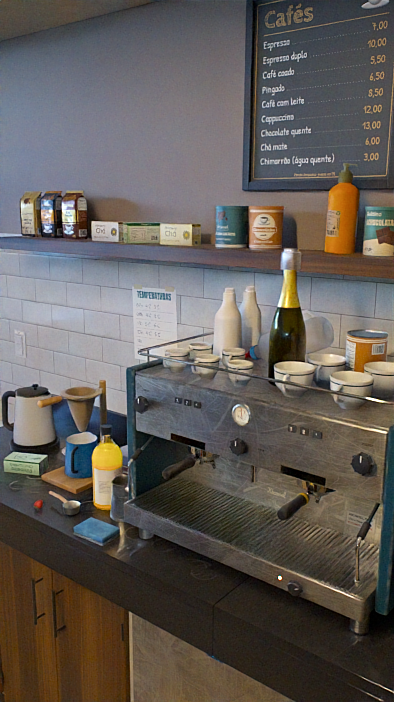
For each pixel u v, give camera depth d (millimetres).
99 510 1869
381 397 1428
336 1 1656
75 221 2256
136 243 2064
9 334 2842
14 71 2508
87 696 1862
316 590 1329
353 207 1639
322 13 1685
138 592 1584
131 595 1603
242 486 1689
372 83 1636
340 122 1707
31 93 2468
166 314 2228
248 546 1452
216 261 1809
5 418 2369
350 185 1639
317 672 1277
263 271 1952
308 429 1332
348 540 1485
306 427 1338
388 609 1295
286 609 1415
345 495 1498
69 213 2265
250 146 1886
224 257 1790
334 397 1299
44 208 2345
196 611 1466
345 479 1302
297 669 1308
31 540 1845
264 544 1462
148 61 2085
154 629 1622
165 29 2020
